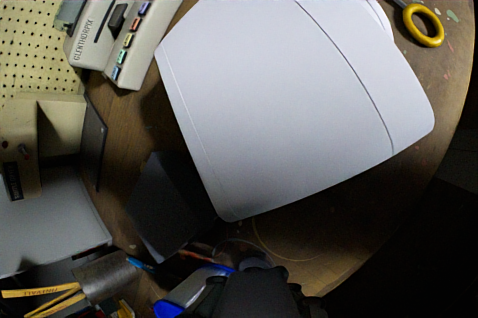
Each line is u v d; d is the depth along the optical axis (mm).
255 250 163
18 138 142
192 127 78
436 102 84
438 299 463
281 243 156
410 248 679
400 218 105
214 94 70
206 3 68
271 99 59
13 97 190
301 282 147
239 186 69
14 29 113
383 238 112
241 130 66
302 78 53
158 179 171
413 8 72
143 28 176
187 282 162
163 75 85
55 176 347
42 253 182
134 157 250
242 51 62
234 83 65
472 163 166
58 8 181
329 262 135
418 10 71
